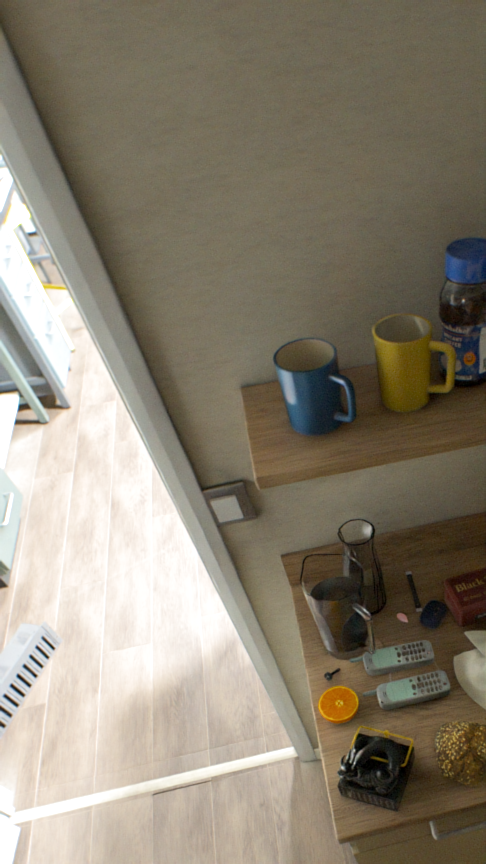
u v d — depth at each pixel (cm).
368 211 73.1
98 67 58.0
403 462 105.8
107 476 287.3
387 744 91.2
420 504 115.1
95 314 74.2
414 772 98.9
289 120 64.5
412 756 96.8
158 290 74.8
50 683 219.7
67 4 54.3
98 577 249.2
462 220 76.4
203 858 179.6
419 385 78.3
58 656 226.6
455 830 104.0
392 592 121.5
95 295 72.4
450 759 96.1
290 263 75.8
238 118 63.4
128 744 203.3
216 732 204.0
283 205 70.6
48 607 241.2
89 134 61.7
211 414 89.9
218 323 79.6
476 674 103.8
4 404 296.2
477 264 70.9
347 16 59.1
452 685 108.1
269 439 79.8
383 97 64.7
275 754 197.7
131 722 208.2
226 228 71.1
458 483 113.0
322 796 188.7
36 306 302.3
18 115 58.4
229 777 194.3
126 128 62.0
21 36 55.3
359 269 78.2
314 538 115.9
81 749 203.2
